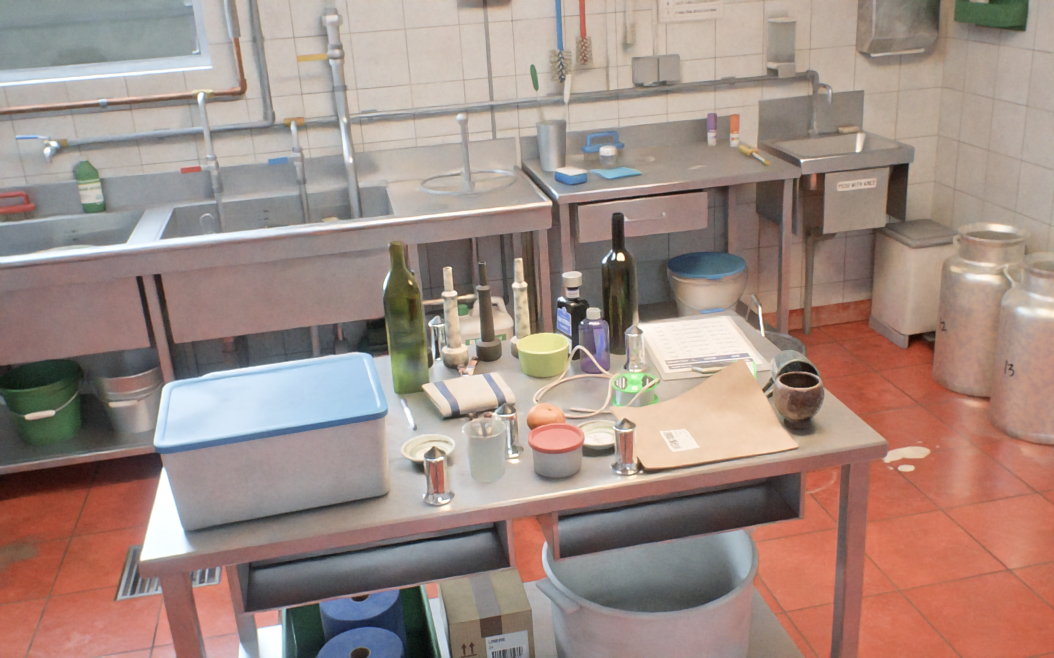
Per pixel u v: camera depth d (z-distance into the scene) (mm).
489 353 2215
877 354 4275
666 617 1983
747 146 3916
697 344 2234
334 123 3858
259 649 2368
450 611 2229
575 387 2077
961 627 2641
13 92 3596
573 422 1932
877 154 3905
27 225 3660
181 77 3693
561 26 3823
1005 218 4025
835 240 4464
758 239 4385
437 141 3961
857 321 4626
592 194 3510
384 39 3793
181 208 3750
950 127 4301
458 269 4153
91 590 3021
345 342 3827
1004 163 3988
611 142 4010
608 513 1948
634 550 2437
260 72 3743
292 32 3719
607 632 2037
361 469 1686
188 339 3439
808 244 4370
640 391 1943
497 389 2018
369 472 1692
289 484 1662
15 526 3386
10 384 3618
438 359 2243
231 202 3780
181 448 1584
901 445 3546
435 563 1827
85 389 4004
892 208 4136
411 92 3878
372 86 3841
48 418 3527
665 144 4135
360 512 1674
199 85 3715
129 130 3717
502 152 4008
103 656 2734
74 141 3643
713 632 2041
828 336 4486
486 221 3485
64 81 3618
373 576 1801
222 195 3843
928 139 4392
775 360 1991
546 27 3900
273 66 3745
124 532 3312
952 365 3880
